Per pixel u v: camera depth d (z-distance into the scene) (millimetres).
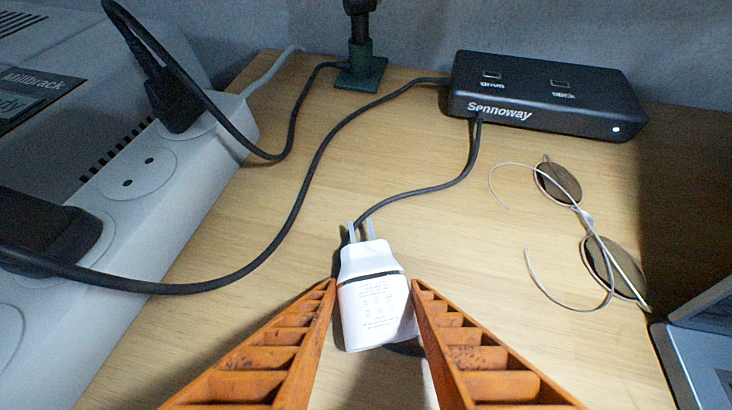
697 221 195
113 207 149
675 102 299
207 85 360
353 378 137
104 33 284
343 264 153
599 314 157
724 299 122
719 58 258
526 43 286
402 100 273
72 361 123
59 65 247
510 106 229
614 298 162
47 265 86
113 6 125
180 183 163
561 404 66
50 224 120
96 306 129
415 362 141
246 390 73
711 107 295
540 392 72
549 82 240
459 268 171
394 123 252
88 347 129
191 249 176
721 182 216
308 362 88
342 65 281
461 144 237
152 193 155
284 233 178
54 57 255
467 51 270
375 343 123
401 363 141
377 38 317
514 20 271
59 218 123
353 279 139
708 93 284
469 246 180
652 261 176
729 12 231
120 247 136
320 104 267
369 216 193
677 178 218
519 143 239
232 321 151
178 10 347
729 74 267
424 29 298
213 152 185
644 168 224
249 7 323
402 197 199
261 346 87
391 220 191
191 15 349
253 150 178
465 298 161
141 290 108
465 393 66
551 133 248
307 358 87
